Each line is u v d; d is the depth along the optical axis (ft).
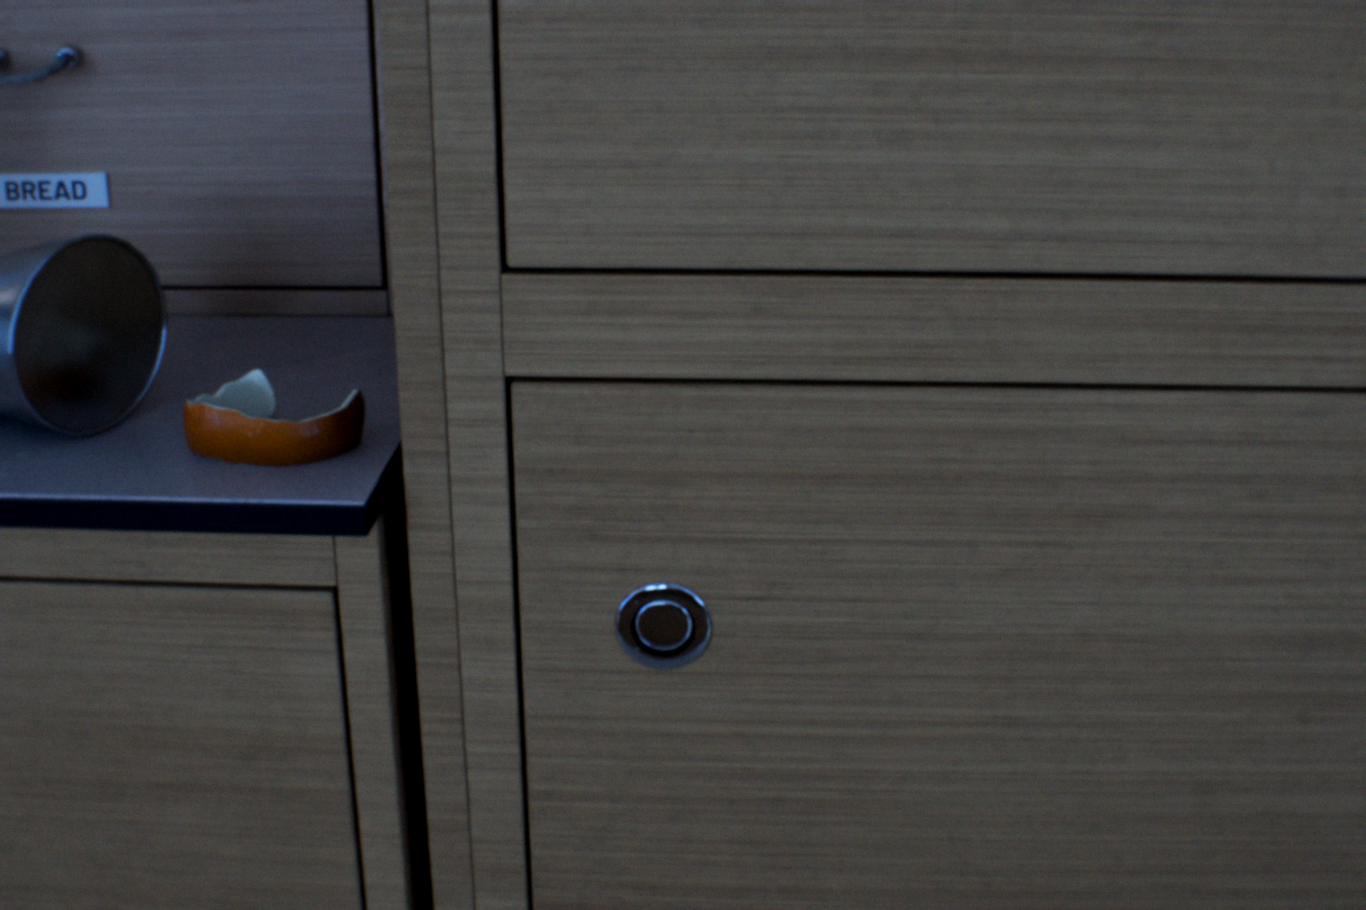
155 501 1.876
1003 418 1.828
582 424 1.861
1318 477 1.827
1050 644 1.912
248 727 2.014
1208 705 1.925
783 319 1.808
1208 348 1.788
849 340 1.811
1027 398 1.819
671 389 1.841
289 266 2.549
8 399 1.987
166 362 2.356
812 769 1.983
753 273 1.806
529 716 1.984
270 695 1.998
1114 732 1.944
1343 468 1.822
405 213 1.796
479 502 1.899
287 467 1.962
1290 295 1.763
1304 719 1.924
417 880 2.147
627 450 1.868
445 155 1.773
